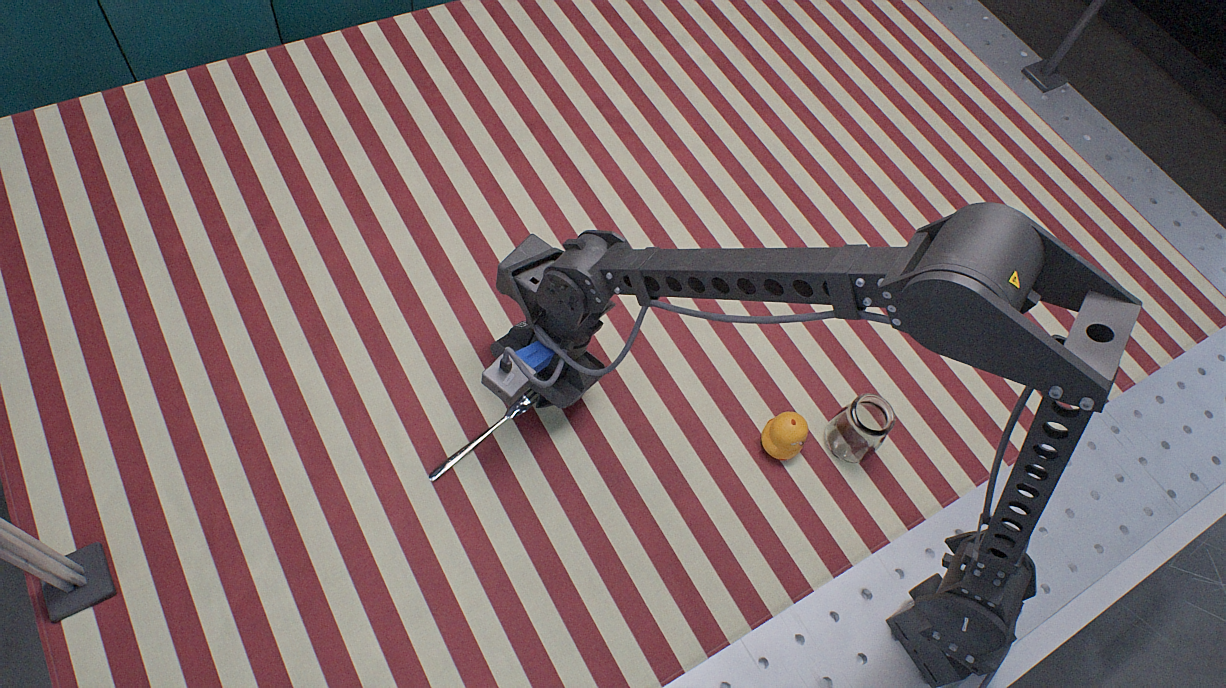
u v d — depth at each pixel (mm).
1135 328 1169
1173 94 2646
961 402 1064
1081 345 498
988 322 494
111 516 851
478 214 1118
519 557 886
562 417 979
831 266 590
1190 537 1011
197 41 1513
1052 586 950
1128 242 1257
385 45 1263
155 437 901
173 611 813
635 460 962
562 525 911
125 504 859
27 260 991
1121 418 1086
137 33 1441
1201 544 1809
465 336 1018
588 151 1204
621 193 1171
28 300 964
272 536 863
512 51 1293
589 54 1312
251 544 856
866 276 568
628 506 932
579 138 1215
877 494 981
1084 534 990
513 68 1273
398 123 1184
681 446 980
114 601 810
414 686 807
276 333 986
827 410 1032
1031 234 517
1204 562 1787
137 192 1063
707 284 685
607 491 938
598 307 792
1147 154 2472
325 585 845
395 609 842
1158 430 1084
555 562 889
